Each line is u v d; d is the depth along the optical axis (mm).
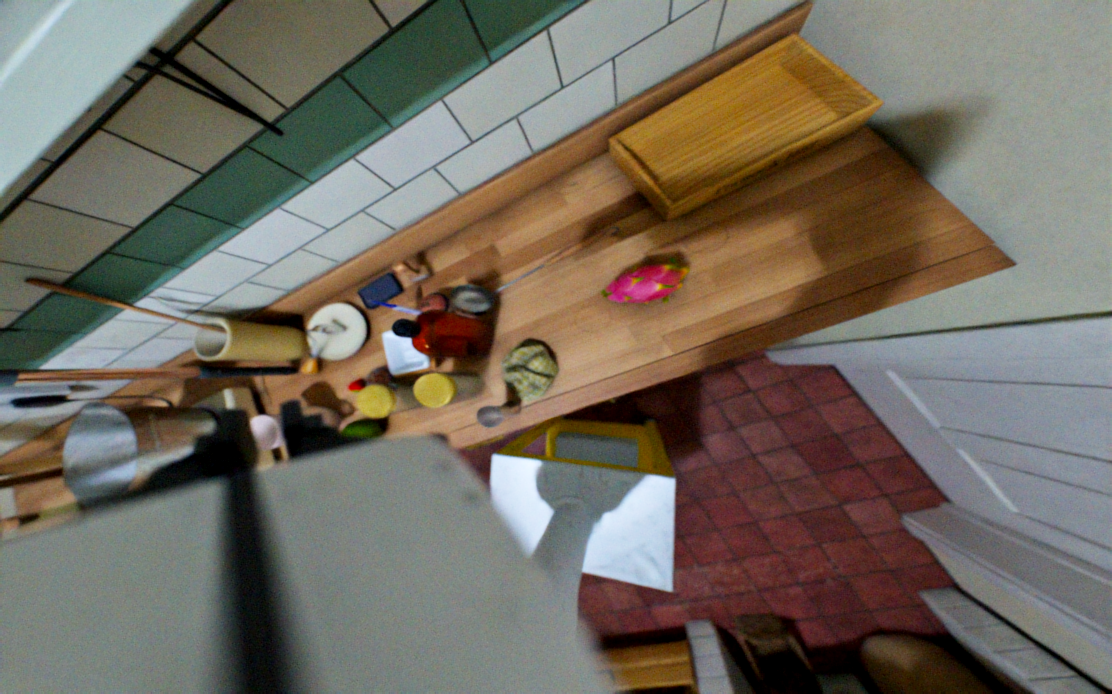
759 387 1213
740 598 1176
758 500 1185
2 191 183
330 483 73
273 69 286
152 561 51
